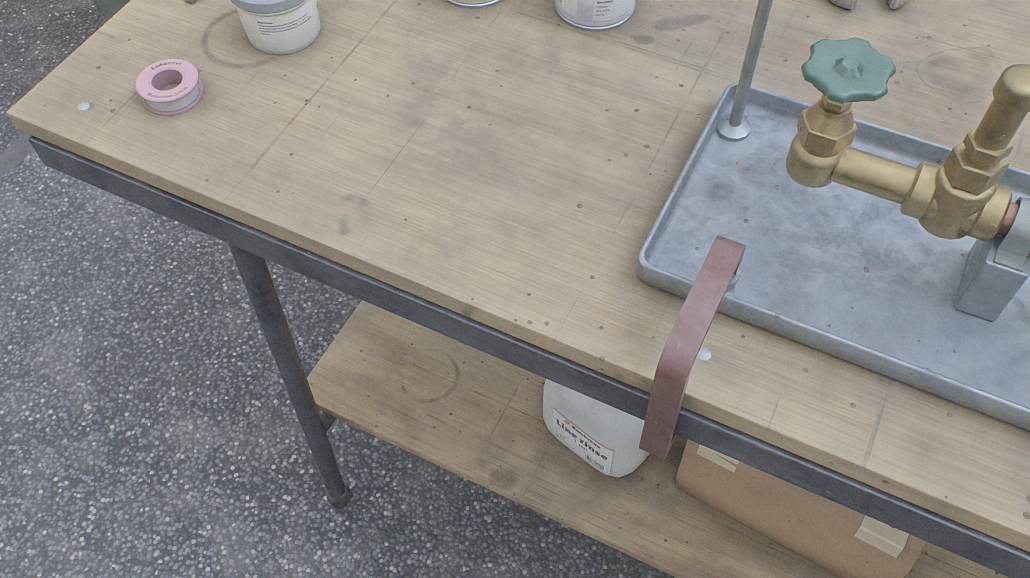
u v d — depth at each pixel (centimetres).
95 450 156.0
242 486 151.9
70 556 145.9
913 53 82.6
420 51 83.7
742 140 76.5
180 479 152.8
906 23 84.8
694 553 117.4
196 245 179.9
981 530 60.0
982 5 86.0
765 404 63.3
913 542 102.9
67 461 154.9
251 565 144.6
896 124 77.8
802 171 65.1
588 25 84.5
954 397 62.4
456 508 149.3
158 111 79.6
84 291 174.2
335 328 168.8
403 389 131.1
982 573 115.6
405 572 143.6
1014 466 60.6
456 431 127.3
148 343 167.6
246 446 155.9
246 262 93.3
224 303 172.2
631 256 70.5
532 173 75.3
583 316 67.5
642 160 76.0
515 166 75.8
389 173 75.5
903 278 68.5
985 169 59.0
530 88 80.8
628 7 84.4
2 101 202.7
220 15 86.8
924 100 79.3
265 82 81.7
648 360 65.4
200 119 79.2
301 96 80.6
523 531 147.0
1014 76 54.2
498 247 71.2
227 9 87.2
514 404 129.5
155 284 174.9
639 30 84.8
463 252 70.9
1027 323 66.2
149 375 163.9
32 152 194.1
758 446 64.1
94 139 78.1
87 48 84.4
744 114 78.2
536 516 148.4
